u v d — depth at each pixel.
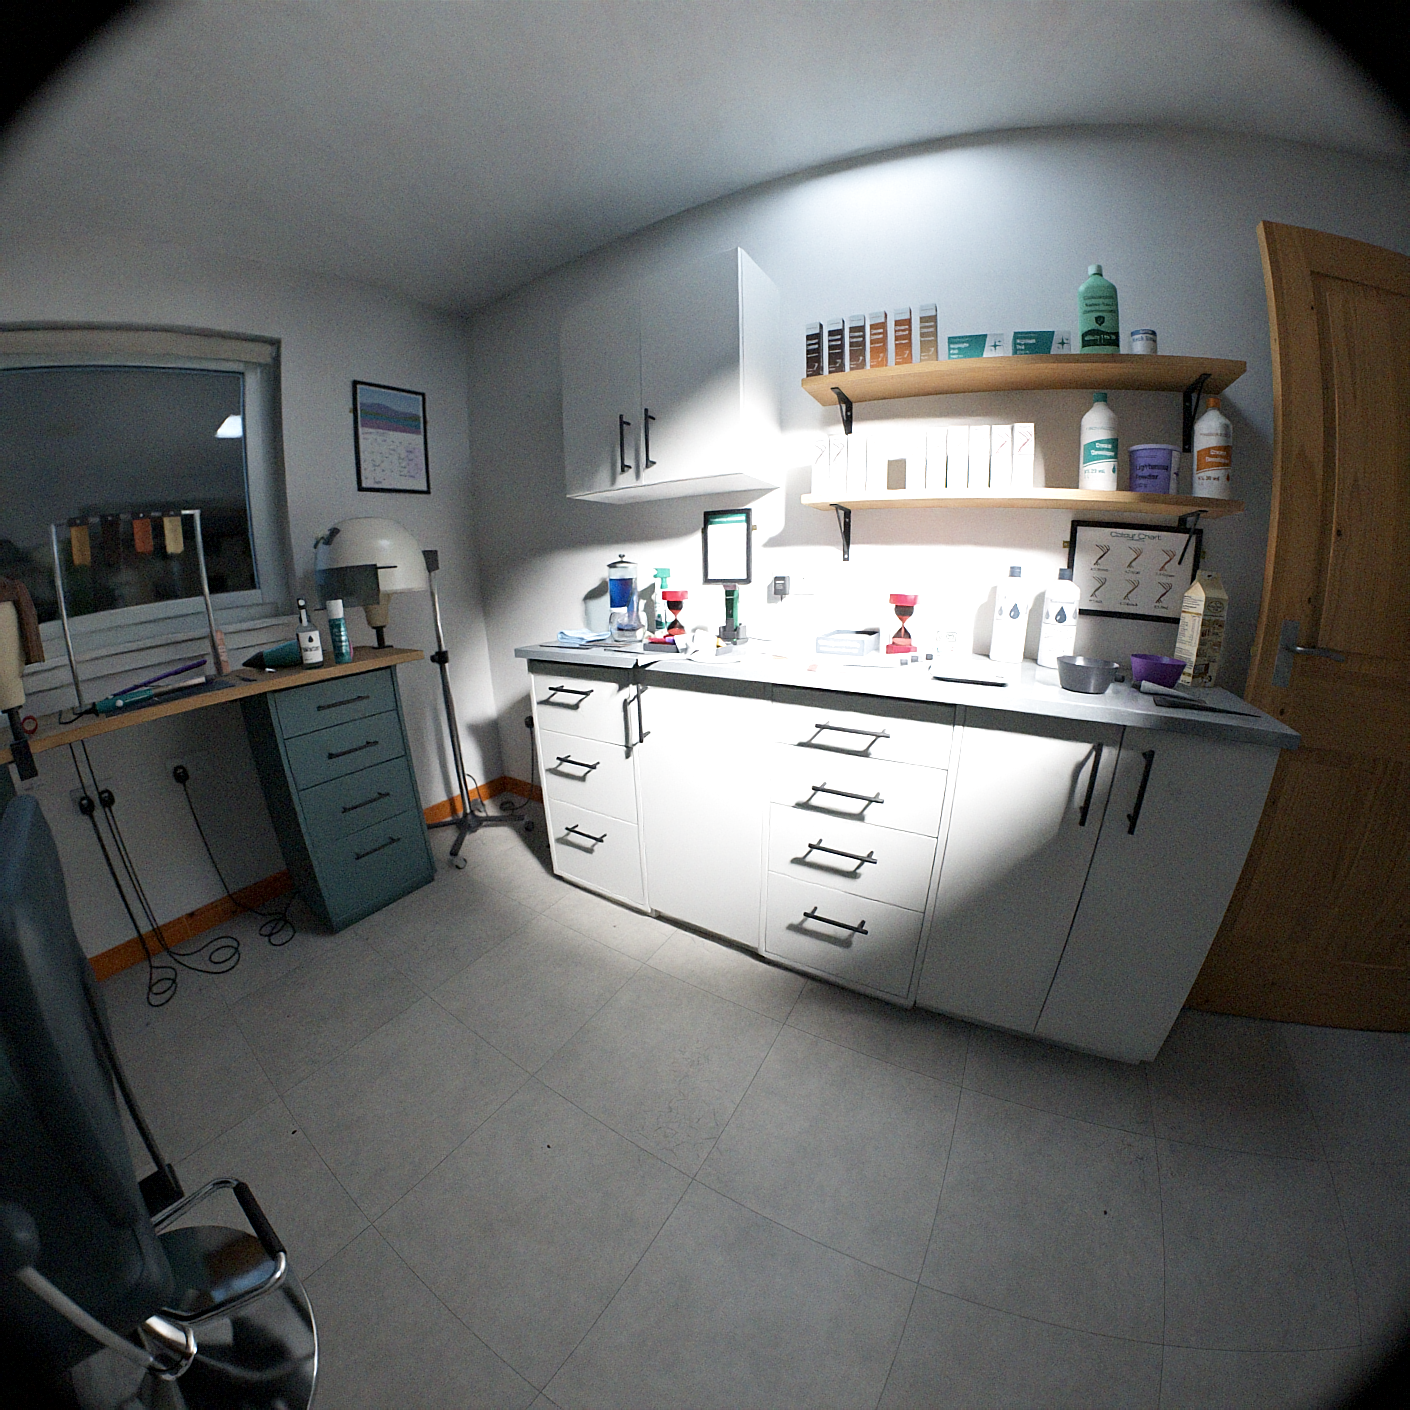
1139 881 0.860
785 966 1.423
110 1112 0.299
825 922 1.221
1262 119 0.479
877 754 1.089
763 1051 1.150
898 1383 0.480
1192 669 0.953
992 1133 0.888
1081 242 0.909
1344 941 0.836
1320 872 0.860
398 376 1.796
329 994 1.251
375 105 0.736
